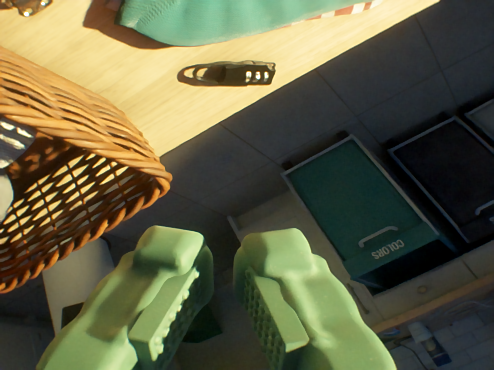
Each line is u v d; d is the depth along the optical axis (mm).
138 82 432
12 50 361
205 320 2684
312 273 123
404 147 2153
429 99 2055
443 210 1919
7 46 356
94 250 2084
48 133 304
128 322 106
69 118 333
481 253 1741
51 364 96
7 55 344
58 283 1936
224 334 2775
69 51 380
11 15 335
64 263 1991
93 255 2058
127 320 107
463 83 2026
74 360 97
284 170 2194
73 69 397
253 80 455
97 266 2022
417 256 2101
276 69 471
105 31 375
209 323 2693
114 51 395
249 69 443
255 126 1867
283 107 1820
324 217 1880
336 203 1880
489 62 1950
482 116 2070
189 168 1969
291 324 107
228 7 369
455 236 2398
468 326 2170
